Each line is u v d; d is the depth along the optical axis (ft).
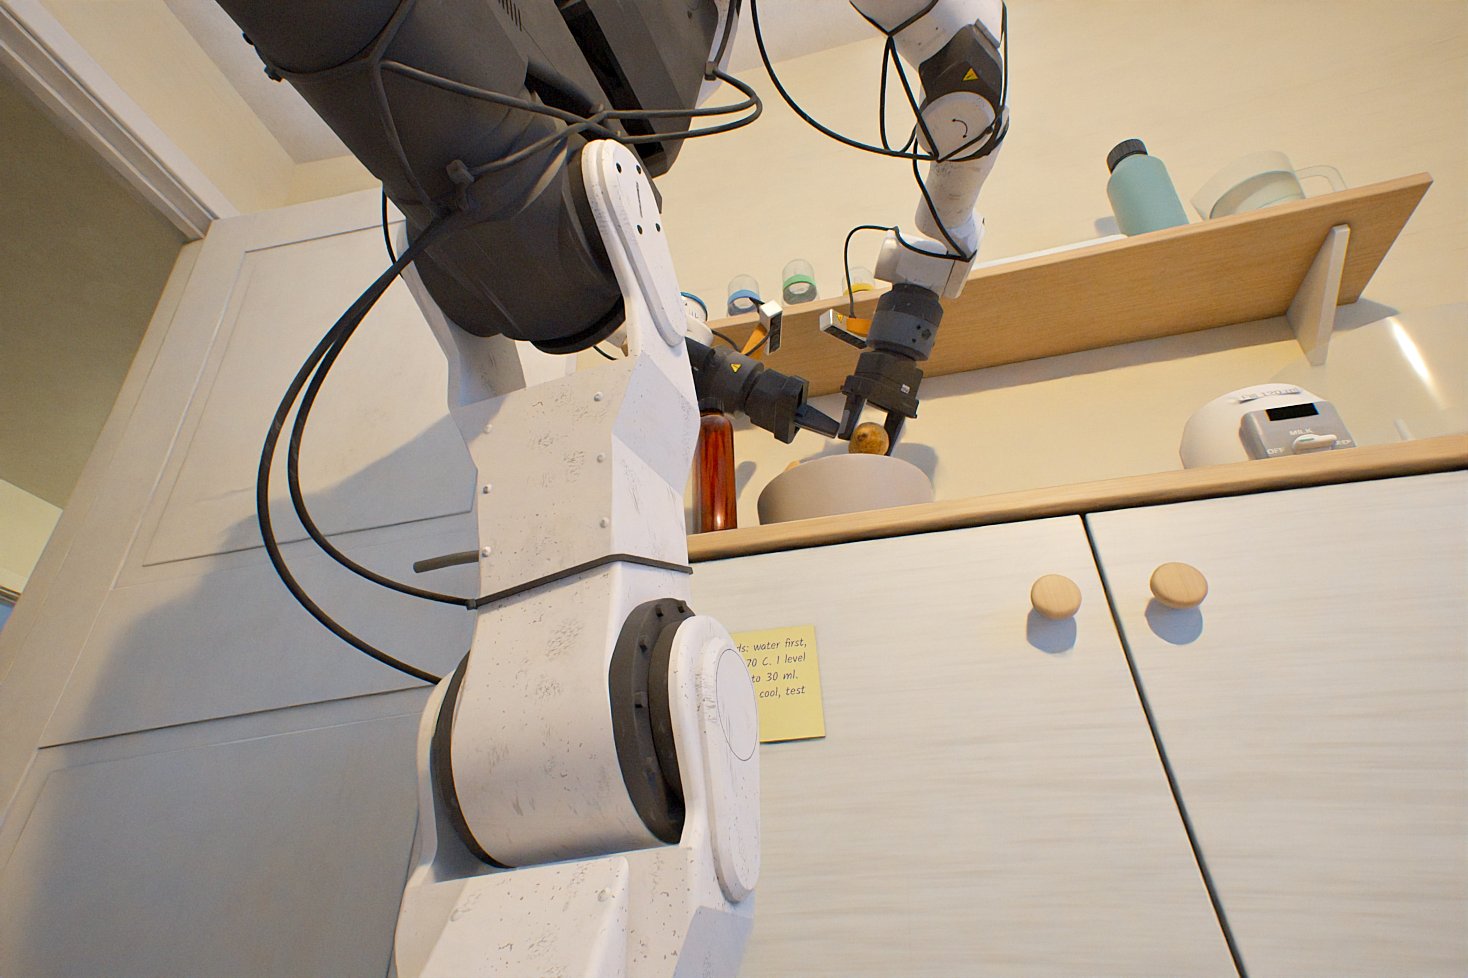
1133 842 2.107
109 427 5.600
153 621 4.490
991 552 2.553
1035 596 2.356
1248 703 2.211
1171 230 4.070
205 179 6.263
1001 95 2.879
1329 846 2.039
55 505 11.693
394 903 3.426
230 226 6.207
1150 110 5.493
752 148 6.223
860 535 2.670
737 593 2.666
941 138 3.009
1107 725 2.246
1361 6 5.506
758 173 6.070
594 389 1.847
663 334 1.966
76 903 3.794
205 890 3.668
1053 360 4.705
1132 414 4.430
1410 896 1.974
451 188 1.733
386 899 3.443
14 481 11.205
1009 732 2.284
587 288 1.948
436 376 4.937
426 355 5.051
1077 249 4.139
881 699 2.398
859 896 2.166
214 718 4.093
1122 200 4.540
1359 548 2.352
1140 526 2.499
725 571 2.717
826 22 6.430
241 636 4.300
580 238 1.846
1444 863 1.993
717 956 1.482
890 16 2.762
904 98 6.110
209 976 3.485
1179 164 5.217
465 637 3.963
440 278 1.945
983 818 2.195
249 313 5.656
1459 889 1.968
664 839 1.585
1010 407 4.610
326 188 7.096
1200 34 5.722
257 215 6.203
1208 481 2.486
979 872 2.138
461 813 1.615
